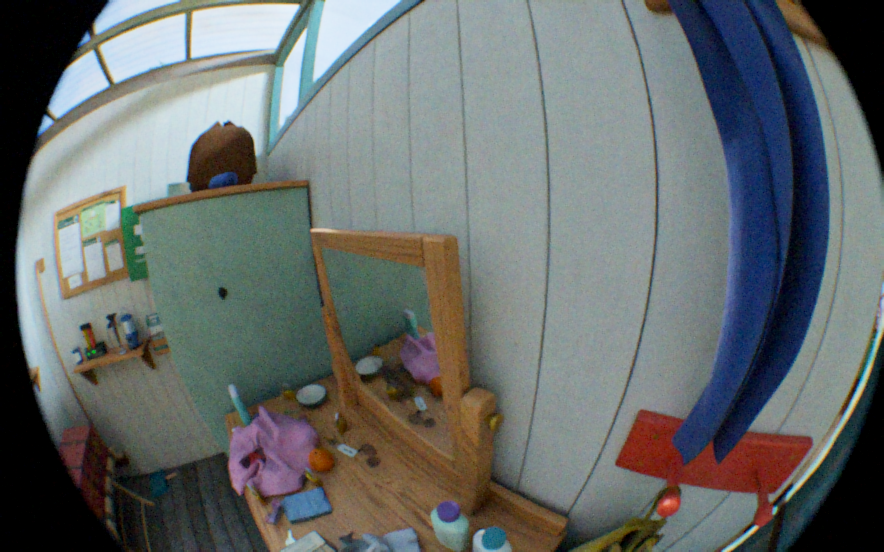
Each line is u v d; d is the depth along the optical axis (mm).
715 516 123
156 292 404
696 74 125
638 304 217
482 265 339
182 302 467
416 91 353
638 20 138
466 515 360
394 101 391
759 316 83
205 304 521
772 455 82
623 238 217
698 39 75
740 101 74
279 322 697
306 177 735
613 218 220
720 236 152
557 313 280
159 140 680
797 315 70
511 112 264
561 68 211
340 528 307
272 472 371
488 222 319
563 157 240
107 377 471
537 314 298
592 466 270
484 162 304
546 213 267
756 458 98
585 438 275
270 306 672
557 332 284
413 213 411
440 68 313
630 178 200
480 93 283
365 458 497
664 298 198
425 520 349
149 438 628
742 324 92
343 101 509
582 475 282
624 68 170
